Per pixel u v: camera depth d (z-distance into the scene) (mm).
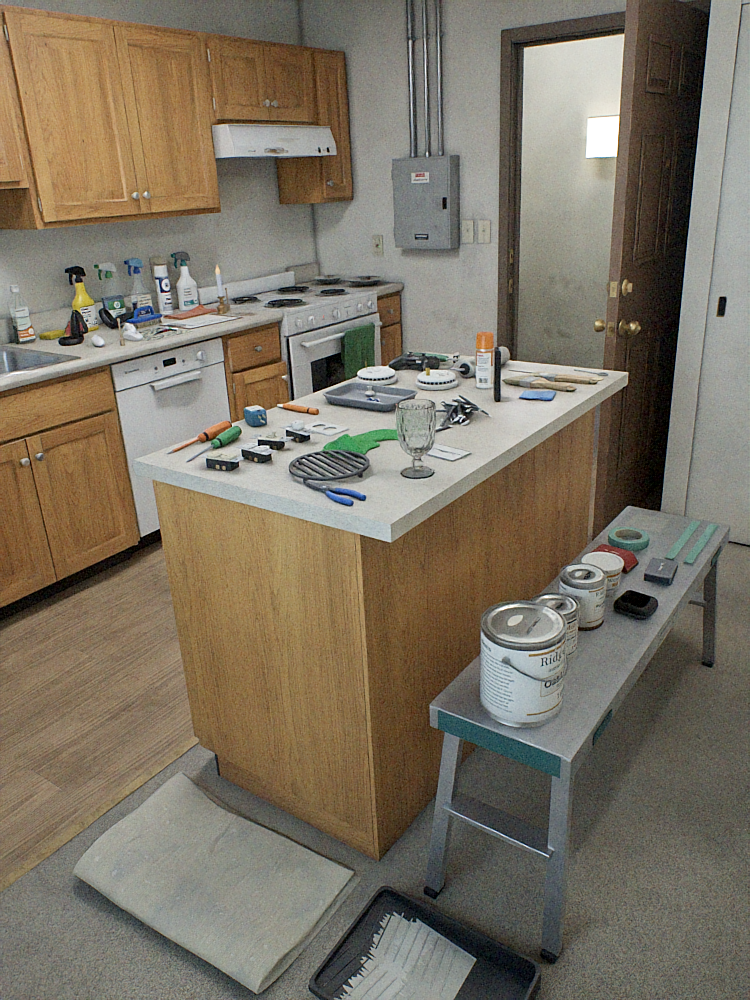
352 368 4197
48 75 2995
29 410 2858
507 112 3915
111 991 1617
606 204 5366
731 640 2682
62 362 2957
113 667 2699
